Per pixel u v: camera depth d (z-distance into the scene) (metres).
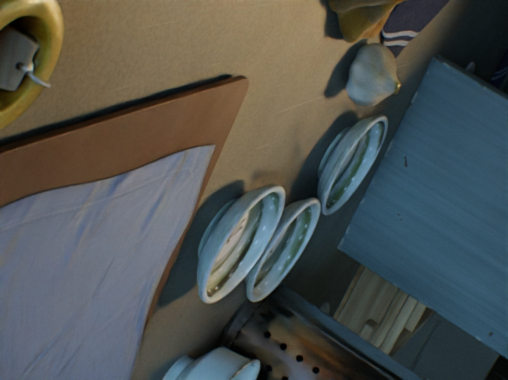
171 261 0.663
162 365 0.798
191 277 0.742
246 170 0.717
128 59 0.489
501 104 0.973
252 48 0.609
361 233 1.074
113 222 0.551
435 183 1.023
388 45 0.828
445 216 1.026
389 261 1.066
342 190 0.907
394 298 1.249
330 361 0.870
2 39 0.344
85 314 0.588
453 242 1.028
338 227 1.046
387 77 0.772
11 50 0.346
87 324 0.599
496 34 1.203
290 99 0.714
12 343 0.526
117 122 0.495
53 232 0.497
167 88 0.542
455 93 0.992
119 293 0.615
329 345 0.879
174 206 0.612
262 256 0.787
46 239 0.495
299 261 0.986
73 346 0.599
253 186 0.749
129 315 0.648
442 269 1.040
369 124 0.839
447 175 1.015
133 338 0.677
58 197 0.482
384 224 1.059
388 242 1.062
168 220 0.616
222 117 0.604
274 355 0.878
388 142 1.030
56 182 0.476
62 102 0.459
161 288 0.675
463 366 4.101
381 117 0.856
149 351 0.753
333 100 0.799
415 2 0.827
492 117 0.980
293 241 0.869
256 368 0.845
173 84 0.546
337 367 0.867
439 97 1.001
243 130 0.670
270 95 0.677
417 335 4.166
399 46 0.853
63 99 0.458
